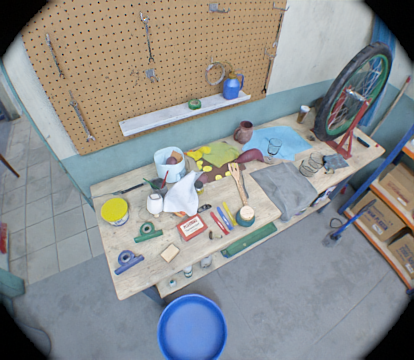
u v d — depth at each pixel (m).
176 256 0.848
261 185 1.082
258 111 1.304
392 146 1.667
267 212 0.983
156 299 1.256
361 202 1.747
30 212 1.923
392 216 1.516
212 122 1.178
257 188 1.071
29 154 2.436
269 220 0.964
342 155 1.228
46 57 0.573
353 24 1.123
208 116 1.131
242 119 1.284
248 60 0.963
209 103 0.967
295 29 0.977
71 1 0.498
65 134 0.810
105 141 0.904
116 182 1.080
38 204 1.985
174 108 0.937
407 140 1.199
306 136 1.342
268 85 1.181
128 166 1.105
